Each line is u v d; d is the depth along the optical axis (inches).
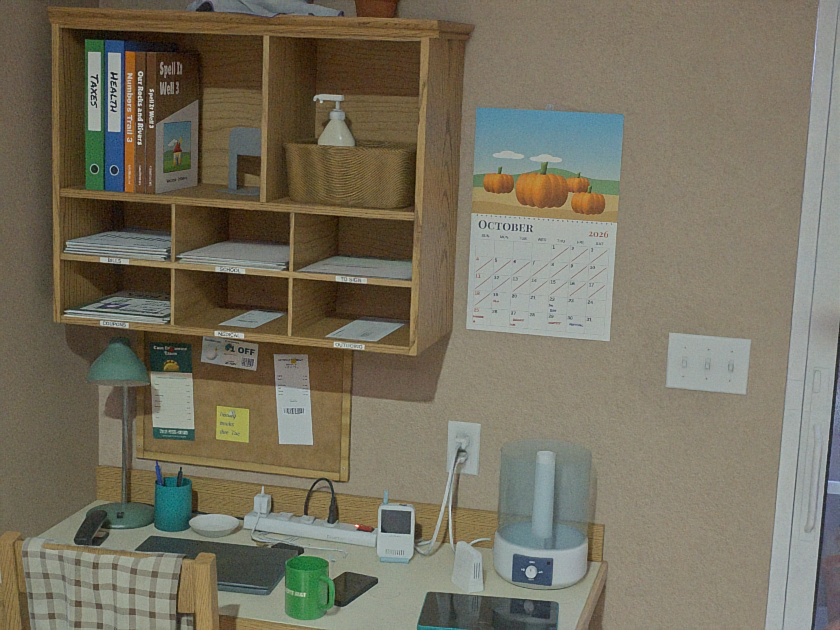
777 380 113.85
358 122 118.79
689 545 117.83
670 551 118.32
